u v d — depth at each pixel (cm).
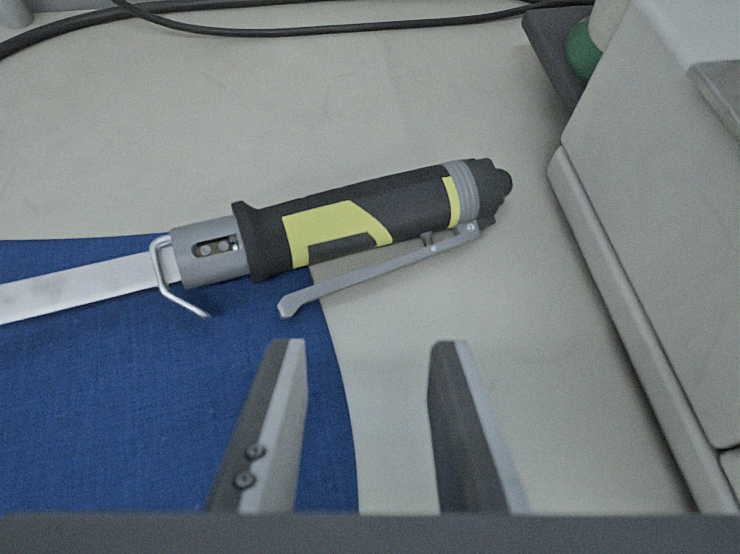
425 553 5.5
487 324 21.1
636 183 17.5
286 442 9.6
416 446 18.4
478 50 30.4
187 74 28.2
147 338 20.0
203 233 18.9
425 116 27.3
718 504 15.7
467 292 21.8
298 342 11.9
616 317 19.7
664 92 15.7
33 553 5.4
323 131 26.4
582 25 23.9
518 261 22.7
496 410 19.2
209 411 18.6
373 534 5.7
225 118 26.6
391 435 18.6
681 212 15.6
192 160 25.0
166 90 27.5
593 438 18.8
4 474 17.0
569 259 22.9
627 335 19.2
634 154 17.5
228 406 18.7
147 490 17.0
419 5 32.5
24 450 17.5
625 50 17.2
